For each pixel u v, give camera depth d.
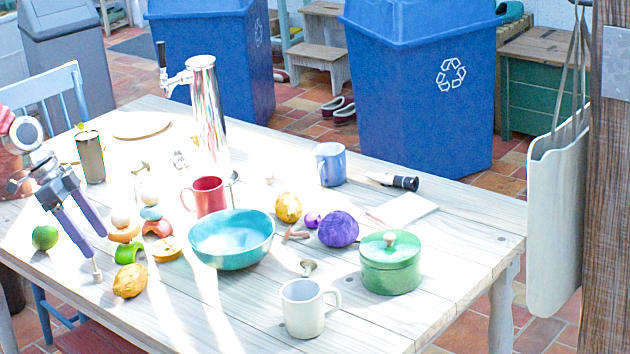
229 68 4.114
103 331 2.214
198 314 1.749
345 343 1.618
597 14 1.209
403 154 3.565
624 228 1.306
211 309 1.761
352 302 1.737
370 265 1.731
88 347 2.155
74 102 4.391
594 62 1.241
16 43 4.777
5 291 3.045
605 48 1.215
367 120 3.798
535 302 1.373
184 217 2.127
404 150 3.546
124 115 2.780
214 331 1.692
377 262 1.717
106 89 4.467
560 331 2.719
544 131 3.861
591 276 1.381
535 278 1.351
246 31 4.035
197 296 1.809
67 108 4.380
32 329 3.010
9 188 1.752
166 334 1.696
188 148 2.498
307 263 1.838
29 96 2.702
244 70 4.102
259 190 2.220
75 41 4.300
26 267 2.006
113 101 4.510
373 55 3.560
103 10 6.129
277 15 5.236
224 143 2.235
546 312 1.374
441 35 3.376
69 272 1.940
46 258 2.005
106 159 2.484
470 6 3.431
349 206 2.098
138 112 2.792
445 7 3.383
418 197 2.085
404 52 3.347
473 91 3.575
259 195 2.195
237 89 4.155
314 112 4.564
